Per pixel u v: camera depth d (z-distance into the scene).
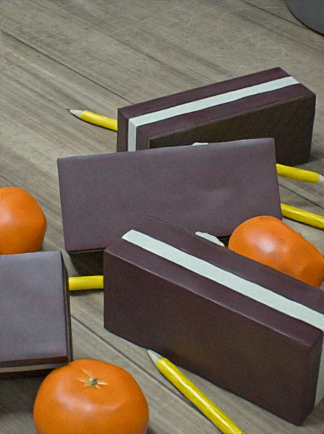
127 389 0.554
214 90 0.753
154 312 0.609
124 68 0.885
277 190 0.659
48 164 0.775
